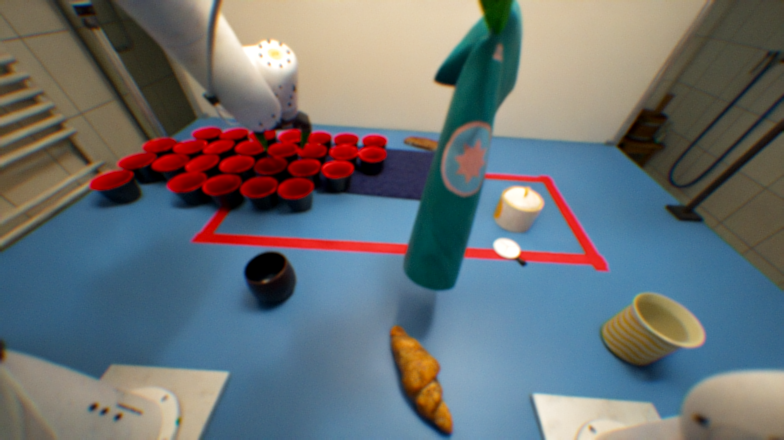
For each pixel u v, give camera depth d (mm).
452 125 297
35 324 453
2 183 875
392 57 883
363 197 741
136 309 479
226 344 443
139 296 498
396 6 790
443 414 362
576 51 846
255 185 686
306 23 831
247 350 437
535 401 394
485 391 410
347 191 751
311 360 431
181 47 313
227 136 866
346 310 496
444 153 312
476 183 322
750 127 1399
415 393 375
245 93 375
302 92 978
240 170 763
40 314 466
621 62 861
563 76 897
